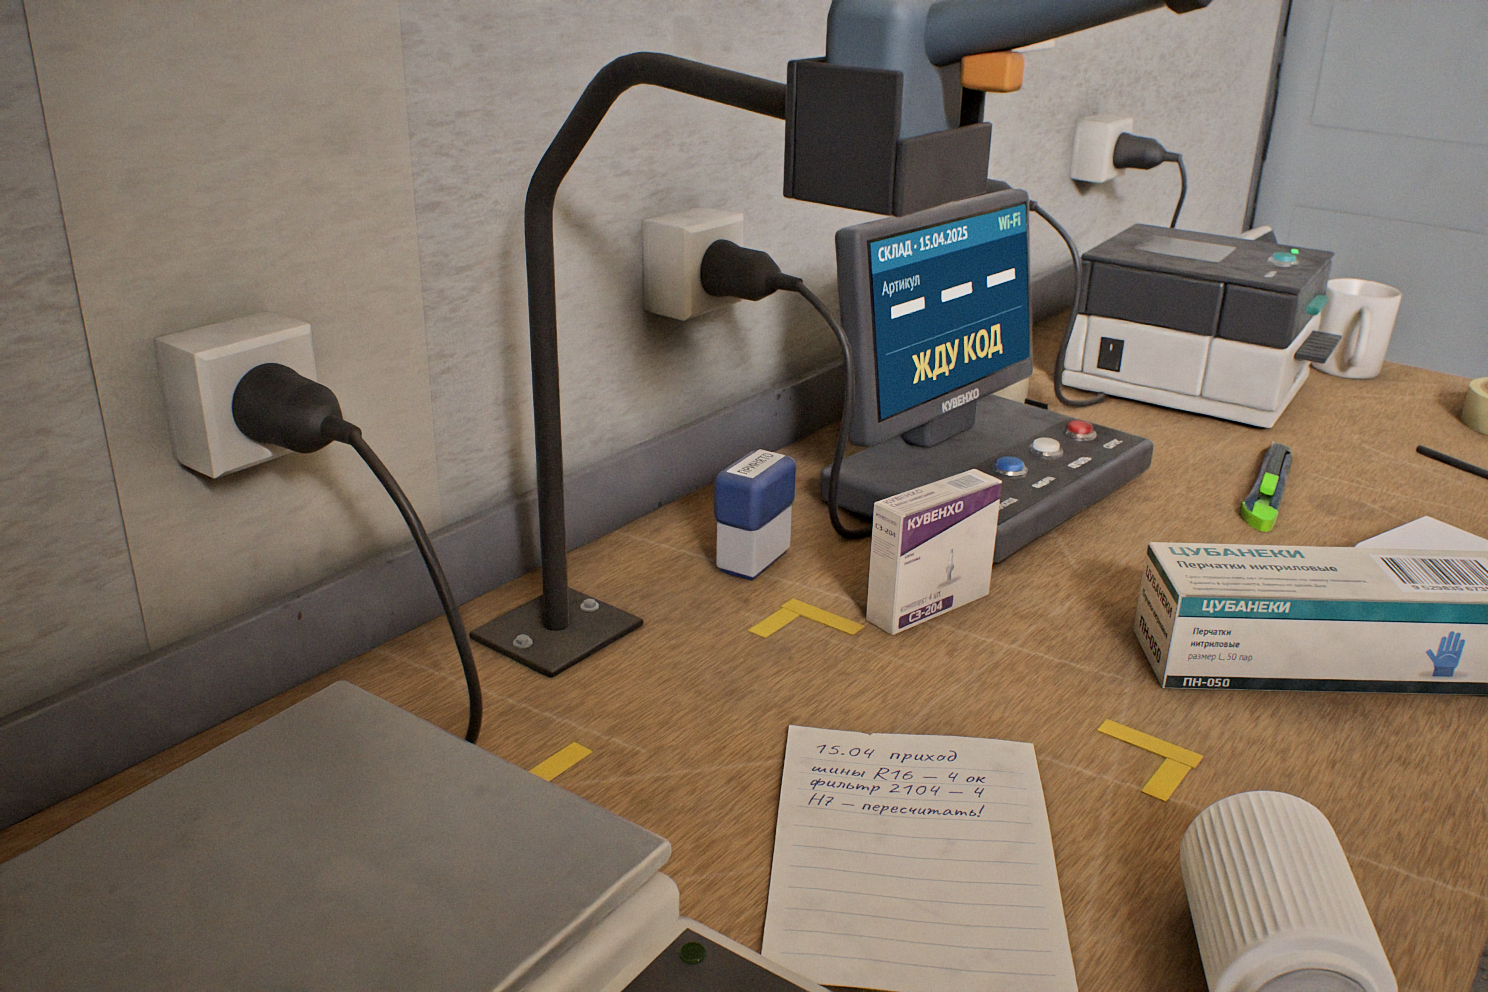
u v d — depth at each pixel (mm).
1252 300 1212
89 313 654
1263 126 2168
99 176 639
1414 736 781
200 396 674
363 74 746
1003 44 534
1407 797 725
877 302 988
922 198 567
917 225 1014
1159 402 1297
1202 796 723
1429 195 2077
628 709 790
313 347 771
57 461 663
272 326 709
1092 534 1033
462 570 893
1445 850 683
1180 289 1246
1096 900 644
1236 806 603
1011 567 977
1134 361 1296
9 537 653
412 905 520
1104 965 603
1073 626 897
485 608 900
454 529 879
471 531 890
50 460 660
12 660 672
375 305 799
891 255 992
